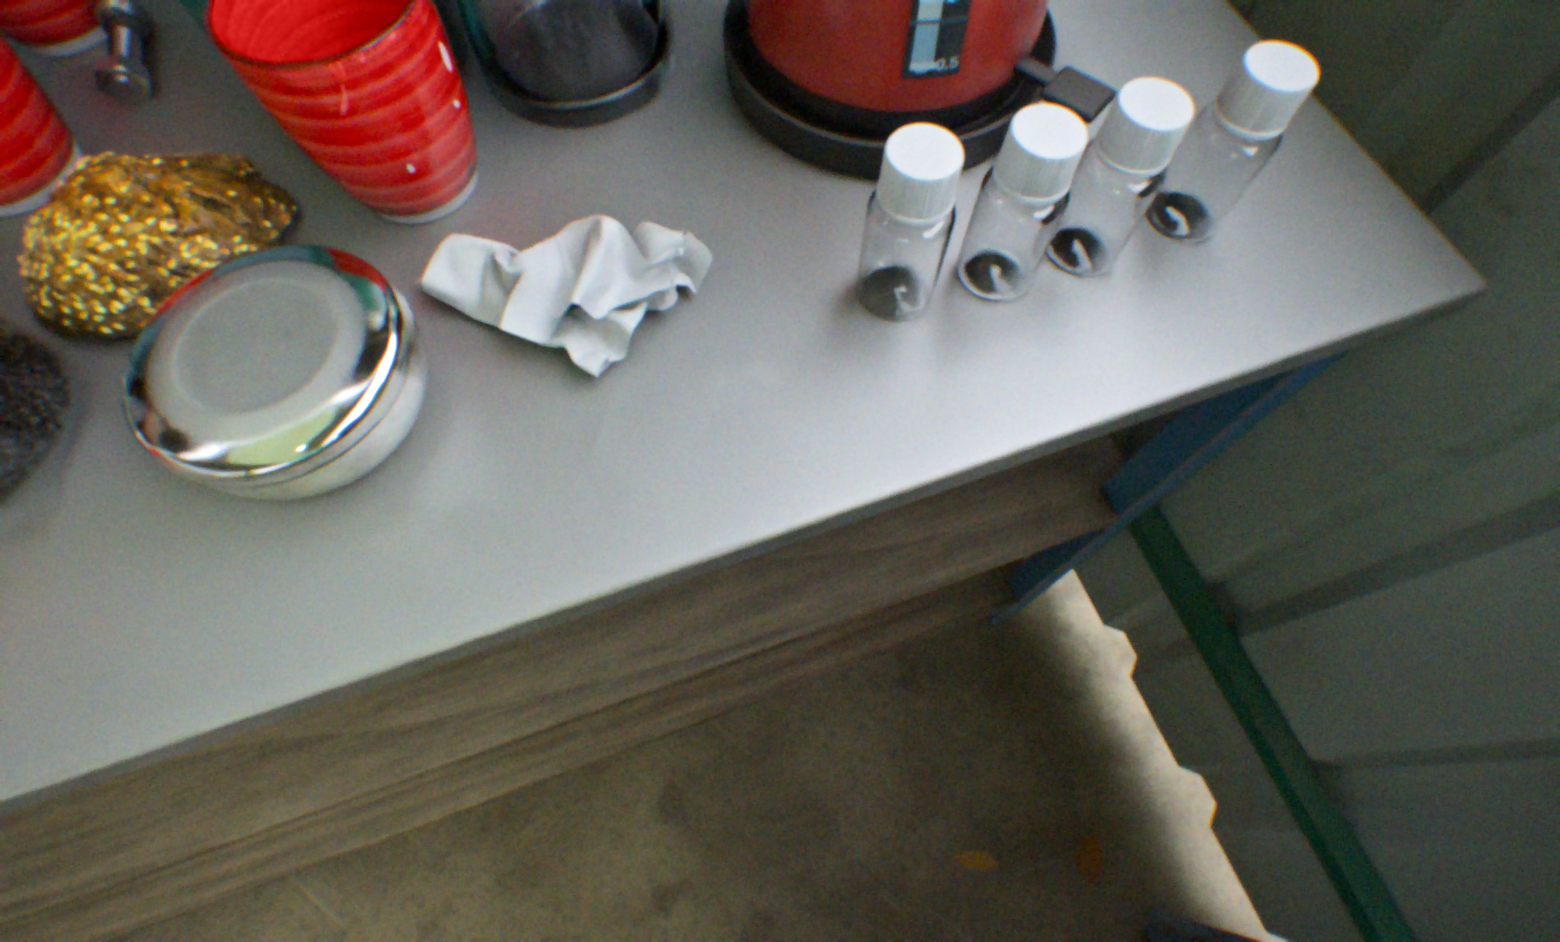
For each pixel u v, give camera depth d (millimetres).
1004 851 965
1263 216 374
